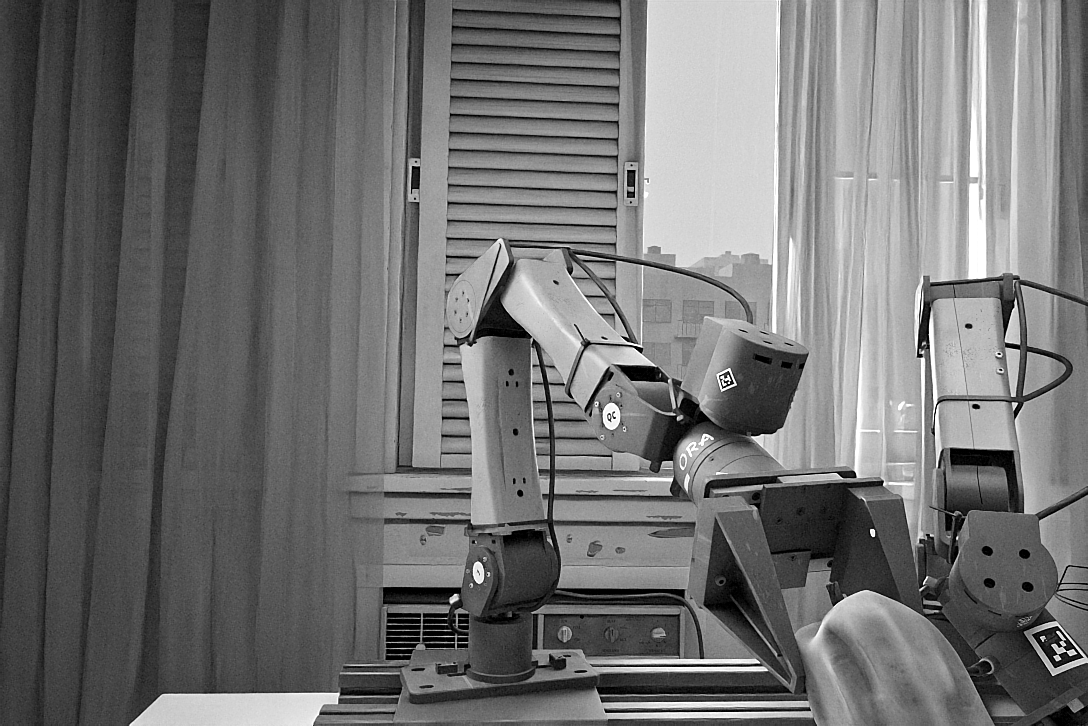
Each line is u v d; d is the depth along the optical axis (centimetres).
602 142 173.2
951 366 72.1
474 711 70.9
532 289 71.4
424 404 168.0
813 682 39.5
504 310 79.1
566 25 172.7
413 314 172.3
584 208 172.8
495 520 74.6
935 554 79.3
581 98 172.4
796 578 49.1
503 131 171.1
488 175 171.0
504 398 77.5
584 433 170.1
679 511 167.2
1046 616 58.6
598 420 62.4
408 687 73.7
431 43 170.5
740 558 42.4
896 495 46.3
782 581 48.9
